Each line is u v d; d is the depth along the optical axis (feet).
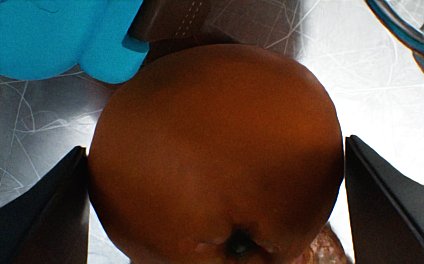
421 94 0.643
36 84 0.577
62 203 0.476
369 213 0.484
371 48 0.608
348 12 0.585
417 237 0.386
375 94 0.635
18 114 0.590
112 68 0.418
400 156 0.679
